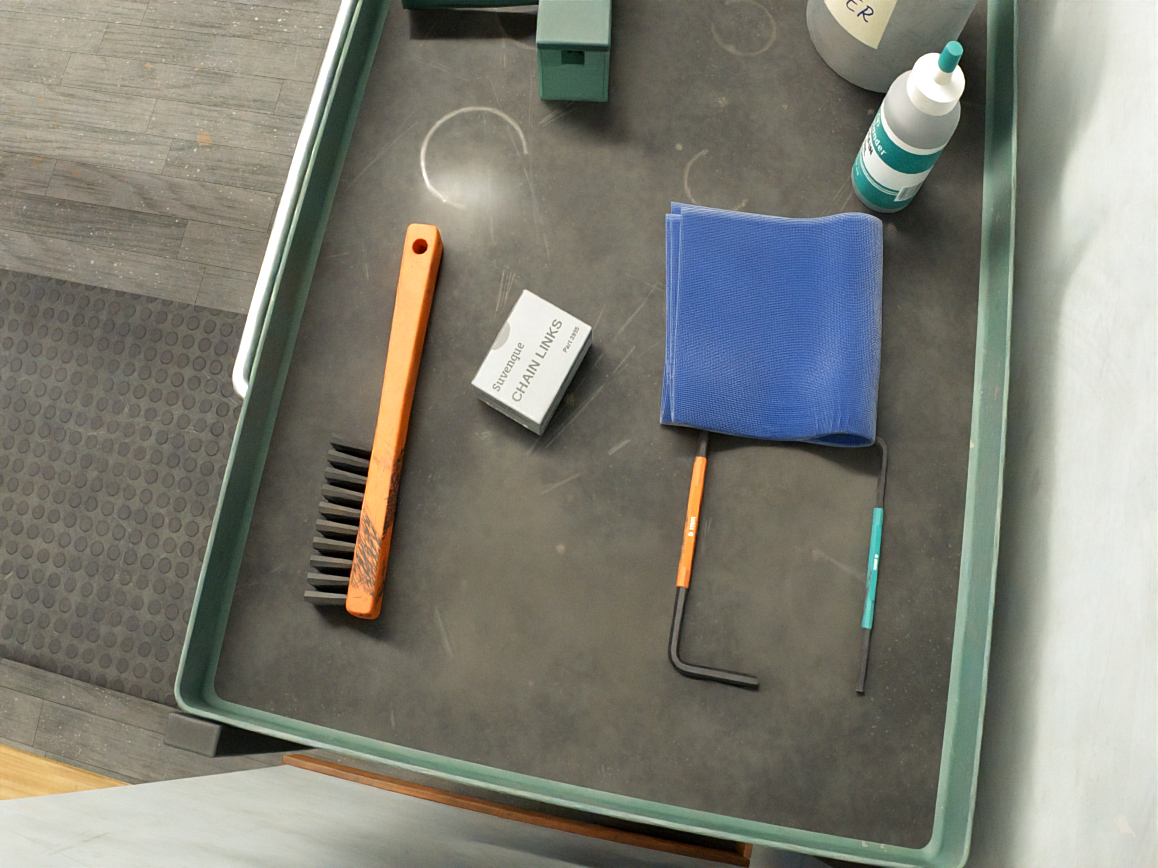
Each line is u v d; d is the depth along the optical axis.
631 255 0.572
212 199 1.481
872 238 0.552
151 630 1.310
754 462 0.541
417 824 0.962
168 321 1.424
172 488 1.360
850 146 0.590
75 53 1.557
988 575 0.495
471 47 0.610
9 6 1.586
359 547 0.511
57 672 1.299
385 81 0.604
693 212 0.572
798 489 0.537
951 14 0.529
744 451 0.542
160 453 1.373
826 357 0.540
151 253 1.460
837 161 0.587
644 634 0.518
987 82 0.602
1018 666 0.529
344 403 0.551
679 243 0.569
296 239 0.548
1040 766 0.478
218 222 1.471
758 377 0.546
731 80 0.602
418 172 0.587
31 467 1.370
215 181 1.489
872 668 0.512
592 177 0.585
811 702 0.508
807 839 0.488
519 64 0.606
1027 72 0.654
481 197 0.583
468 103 0.599
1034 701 0.500
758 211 0.579
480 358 0.557
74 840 0.529
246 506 0.535
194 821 0.685
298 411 0.550
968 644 0.506
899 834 0.490
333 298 0.567
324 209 0.580
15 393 1.399
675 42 0.609
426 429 0.547
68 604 1.319
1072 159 0.559
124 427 1.384
